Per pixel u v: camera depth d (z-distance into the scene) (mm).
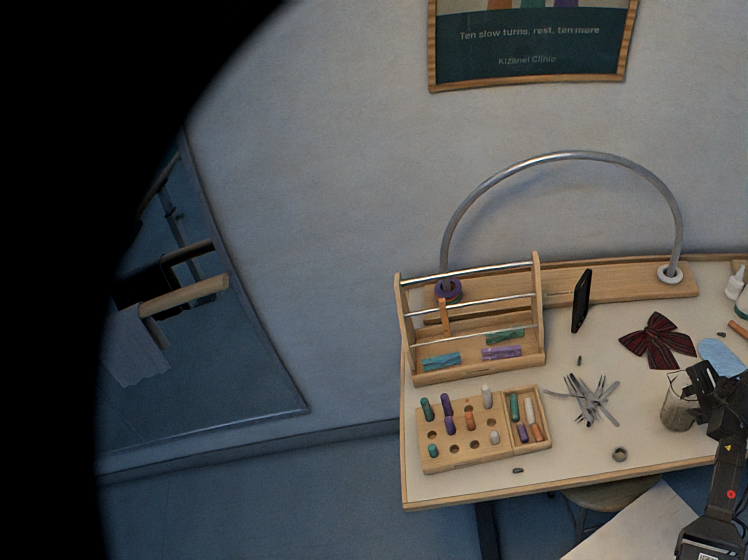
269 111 674
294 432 1625
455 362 1150
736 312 1426
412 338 1094
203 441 1431
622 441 1160
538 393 1142
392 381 1603
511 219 1223
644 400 1226
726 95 1058
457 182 1067
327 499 1643
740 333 1382
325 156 848
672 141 1150
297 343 1284
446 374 1115
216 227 820
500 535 1747
